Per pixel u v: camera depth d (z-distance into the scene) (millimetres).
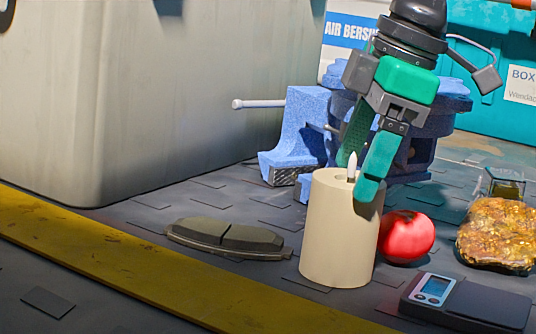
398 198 996
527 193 1099
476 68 649
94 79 767
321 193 676
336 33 1799
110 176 820
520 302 653
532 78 1423
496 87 644
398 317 640
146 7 804
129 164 846
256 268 713
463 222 809
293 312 616
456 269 767
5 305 597
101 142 794
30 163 826
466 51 1482
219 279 663
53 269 650
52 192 814
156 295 615
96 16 747
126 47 791
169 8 841
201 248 736
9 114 831
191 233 742
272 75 1096
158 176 902
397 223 738
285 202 923
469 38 1474
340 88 795
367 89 651
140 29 805
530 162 1312
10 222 726
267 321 595
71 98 772
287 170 978
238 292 642
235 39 983
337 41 1802
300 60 1165
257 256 729
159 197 883
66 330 570
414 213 763
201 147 973
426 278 691
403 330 618
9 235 694
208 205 877
